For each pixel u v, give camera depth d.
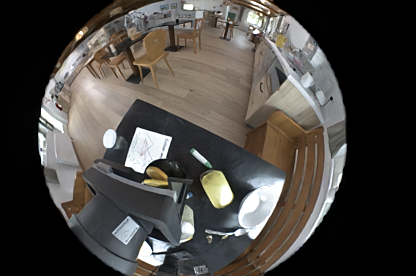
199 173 0.298
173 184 0.071
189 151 0.318
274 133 0.644
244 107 1.249
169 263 0.118
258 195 0.258
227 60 1.608
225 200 0.203
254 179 0.290
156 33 0.568
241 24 2.940
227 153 0.318
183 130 0.338
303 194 0.269
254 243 0.344
